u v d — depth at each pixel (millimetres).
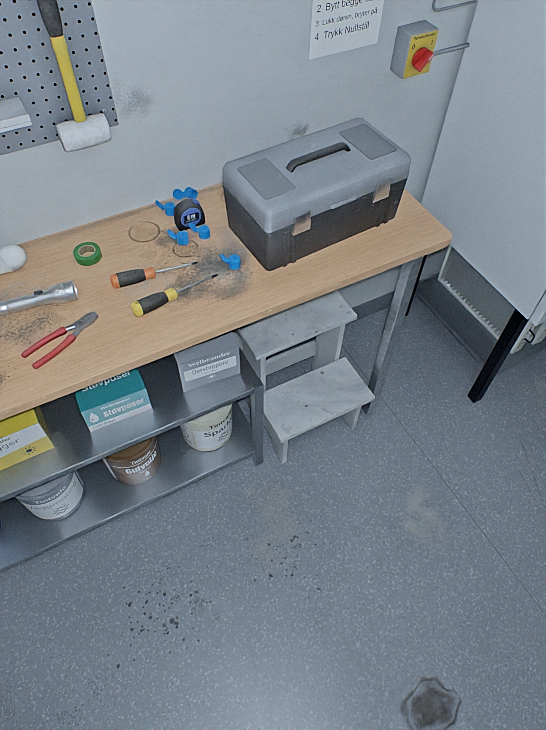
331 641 1638
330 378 1901
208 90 1285
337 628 1659
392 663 1607
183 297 1247
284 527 1837
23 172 1220
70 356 1146
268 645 1629
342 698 1553
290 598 1707
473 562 1780
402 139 1704
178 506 1873
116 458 1625
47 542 1676
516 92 1434
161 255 1326
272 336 1698
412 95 1593
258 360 1737
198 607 1687
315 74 1389
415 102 1618
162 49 1169
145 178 1376
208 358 1479
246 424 1927
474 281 2112
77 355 1148
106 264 1305
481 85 1525
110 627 1651
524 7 1326
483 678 1588
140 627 1652
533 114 1413
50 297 1201
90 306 1228
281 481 1933
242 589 1720
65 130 1128
